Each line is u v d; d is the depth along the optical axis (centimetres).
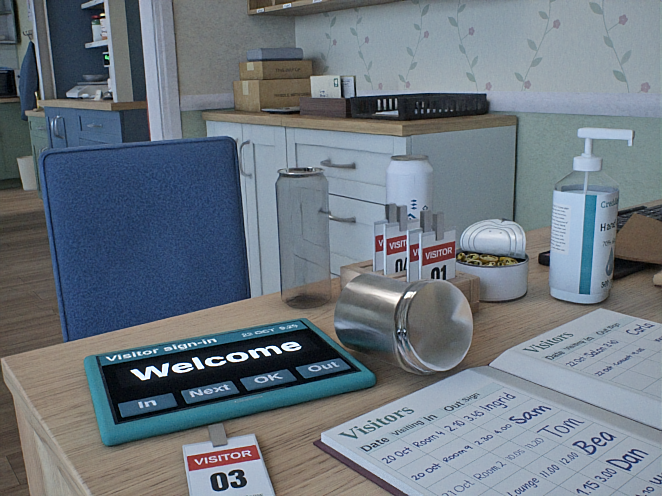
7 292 343.2
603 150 185.9
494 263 86.6
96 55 469.8
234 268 157.8
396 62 246.7
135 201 145.0
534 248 111.3
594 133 80.6
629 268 97.8
